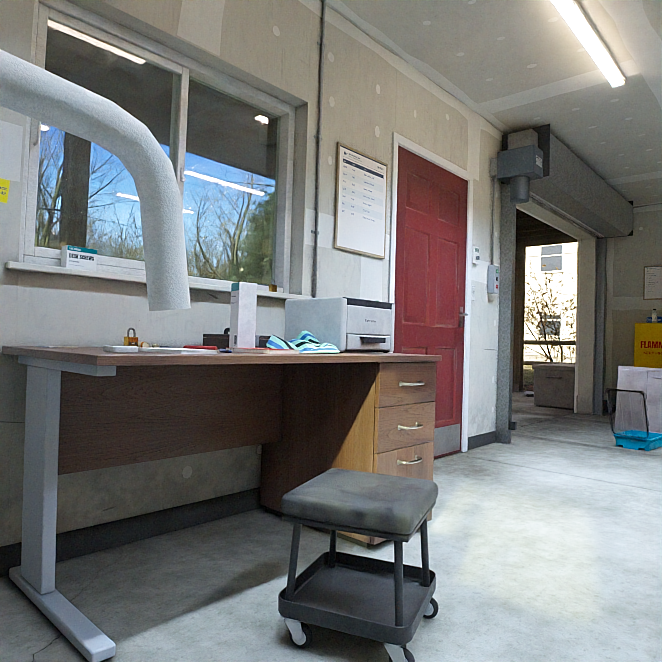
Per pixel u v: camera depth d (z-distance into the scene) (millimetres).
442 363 3695
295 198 2718
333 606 1384
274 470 2364
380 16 2865
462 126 3877
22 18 1692
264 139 4875
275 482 2356
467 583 1738
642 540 2161
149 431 1874
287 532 2161
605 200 5263
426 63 3341
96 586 1629
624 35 2938
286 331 2351
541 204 5038
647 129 4200
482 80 3531
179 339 2144
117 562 1811
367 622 1244
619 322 6577
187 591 1623
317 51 2729
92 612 1473
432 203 3576
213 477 2272
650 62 3205
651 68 3275
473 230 4010
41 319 1753
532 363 10059
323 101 2766
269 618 1482
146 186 216
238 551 1949
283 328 2569
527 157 3999
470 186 3948
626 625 1483
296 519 1337
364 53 3018
